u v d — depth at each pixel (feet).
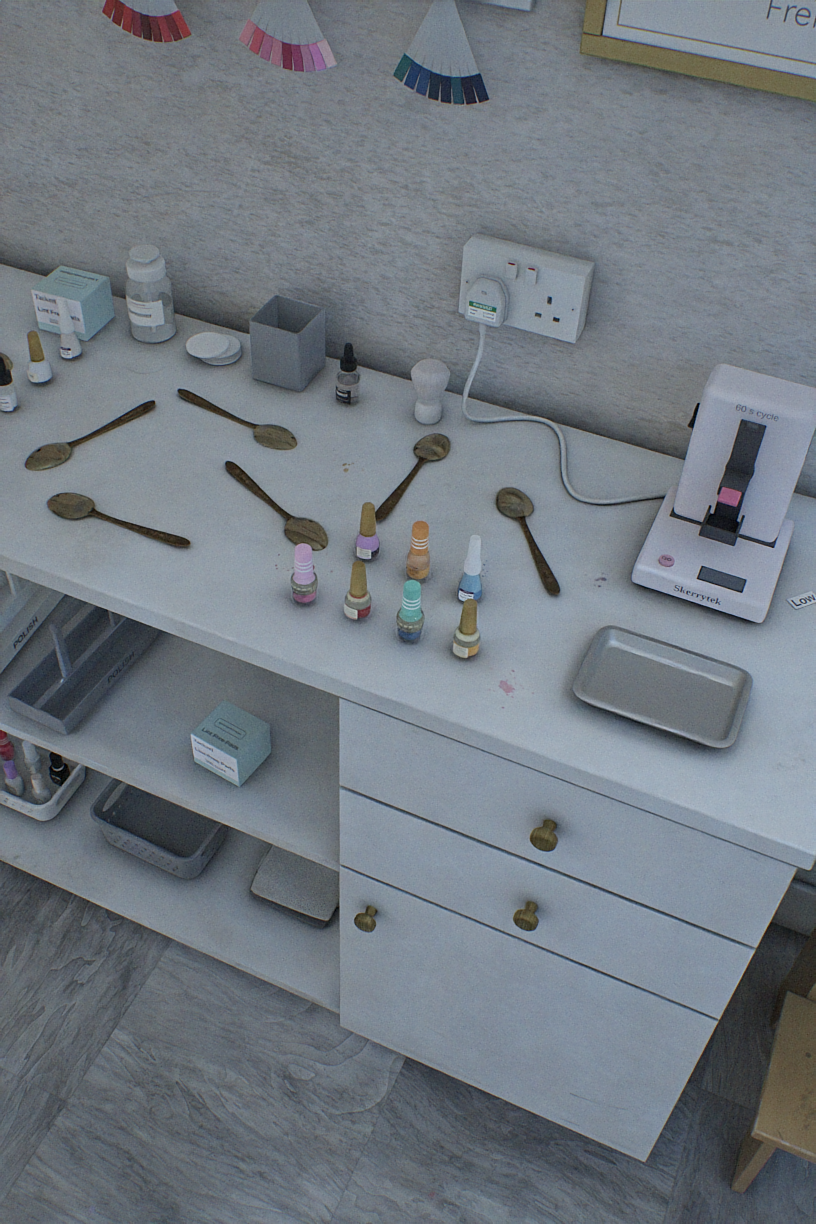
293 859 6.047
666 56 3.691
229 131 4.634
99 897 5.987
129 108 4.757
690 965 4.036
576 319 4.400
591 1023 4.580
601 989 4.383
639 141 3.987
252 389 4.892
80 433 4.641
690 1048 4.395
